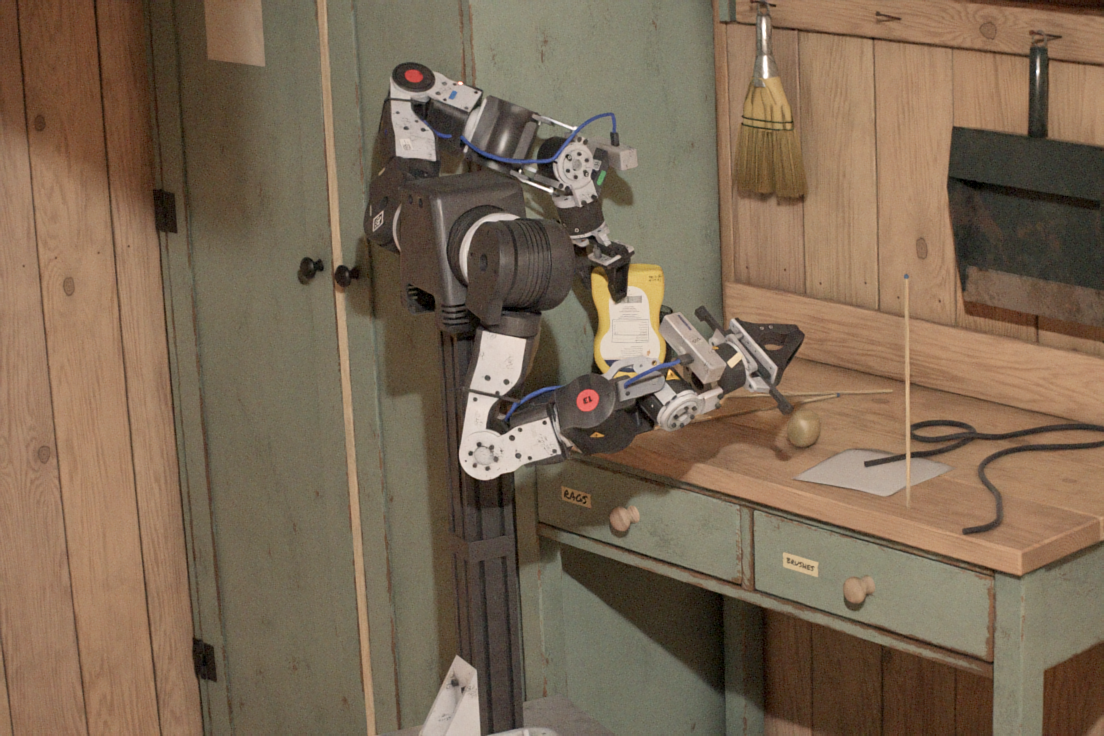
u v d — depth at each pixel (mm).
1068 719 3519
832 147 3633
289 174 3850
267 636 4164
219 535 4208
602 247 3416
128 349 4190
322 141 3759
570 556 3740
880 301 3627
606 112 3642
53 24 3993
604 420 2992
